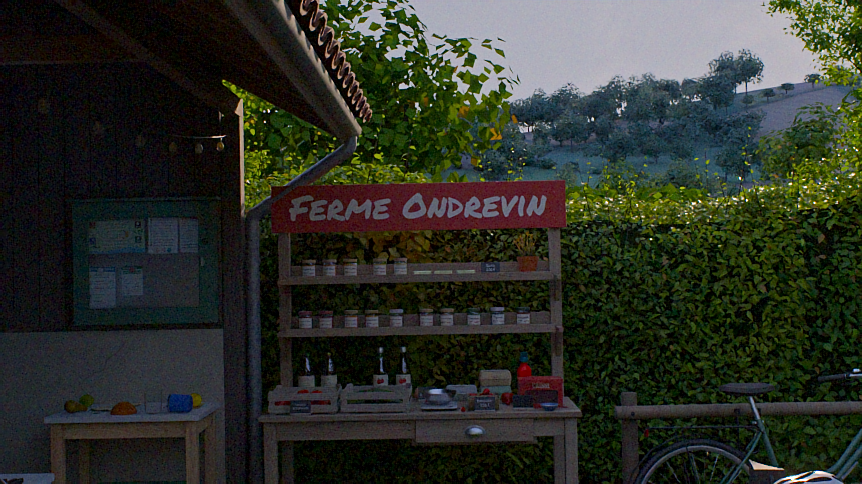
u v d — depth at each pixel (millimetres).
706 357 5700
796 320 5603
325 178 5837
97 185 5354
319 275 5408
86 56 3855
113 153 5357
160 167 5351
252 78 4839
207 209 5266
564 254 5798
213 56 4844
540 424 4829
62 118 5364
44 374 5333
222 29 3616
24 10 5314
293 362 5659
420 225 5342
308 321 5277
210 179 5345
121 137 5358
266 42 2975
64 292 5342
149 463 5314
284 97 4835
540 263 5393
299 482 5723
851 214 5789
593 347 5795
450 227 5339
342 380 5661
